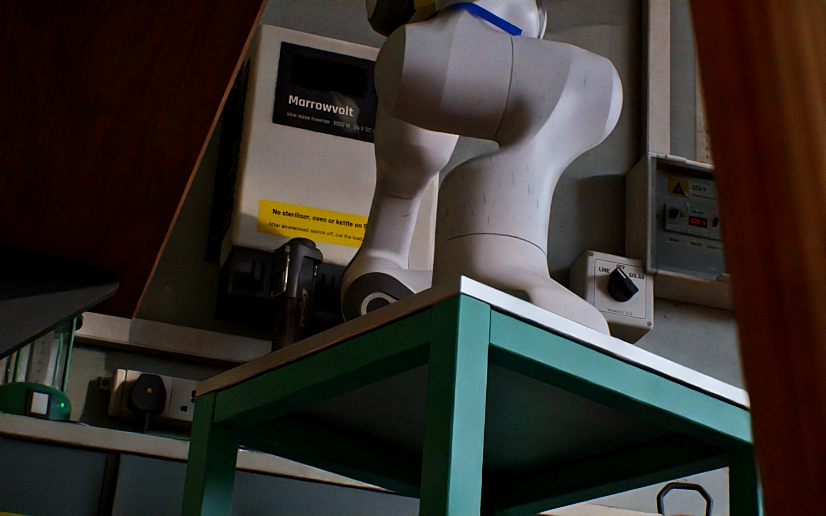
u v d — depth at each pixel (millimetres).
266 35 2424
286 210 2326
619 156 2648
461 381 1308
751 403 177
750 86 181
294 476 1922
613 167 2637
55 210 1402
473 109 1676
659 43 2722
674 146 2685
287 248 2195
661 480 1638
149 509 1851
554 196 2585
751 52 183
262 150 2351
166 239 1445
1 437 1854
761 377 174
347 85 2427
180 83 1194
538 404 1560
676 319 2564
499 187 1617
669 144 2654
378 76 1692
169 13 1111
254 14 1105
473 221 1606
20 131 1277
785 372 170
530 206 1623
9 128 1274
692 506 2451
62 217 1413
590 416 1580
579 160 2623
